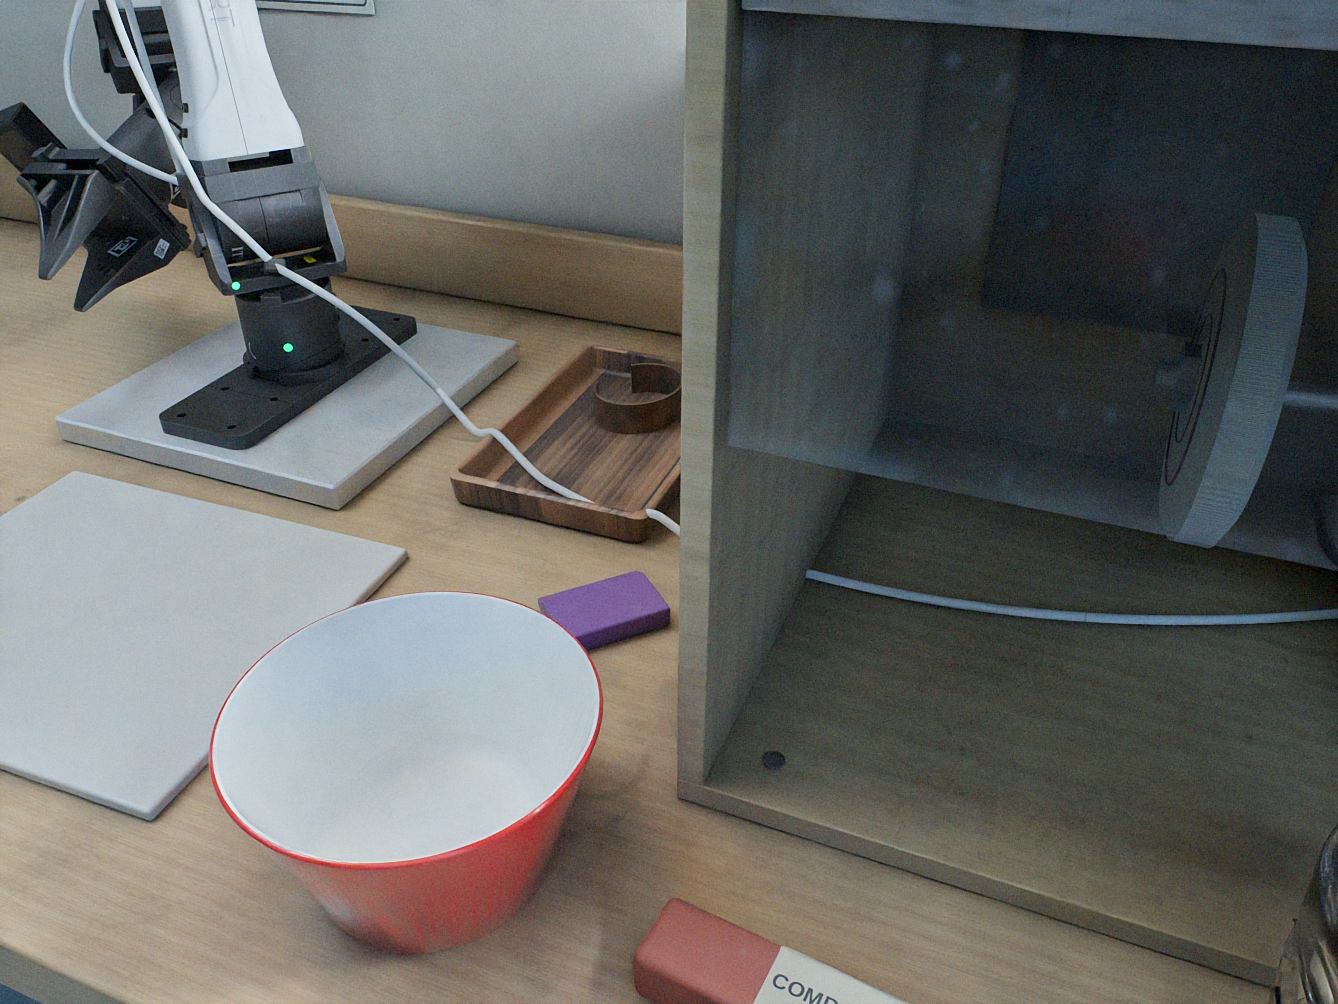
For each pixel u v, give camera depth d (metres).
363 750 0.453
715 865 0.429
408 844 0.427
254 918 0.408
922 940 0.401
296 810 0.418
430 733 0.465
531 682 0.445
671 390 0.755
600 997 0.381
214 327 0.863
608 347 0.783
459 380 0.747
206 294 0.921
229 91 0.649
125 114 0.980
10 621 0.543
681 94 0.773
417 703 0.460
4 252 1.004
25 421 0.732
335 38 0.857
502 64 0.814
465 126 0.853
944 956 0.396
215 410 0.688
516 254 0.870
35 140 0.788
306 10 0.854
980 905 0.414
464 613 0.450
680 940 0.374
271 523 0.618
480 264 0.889
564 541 0.616
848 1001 0.355
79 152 0.753
